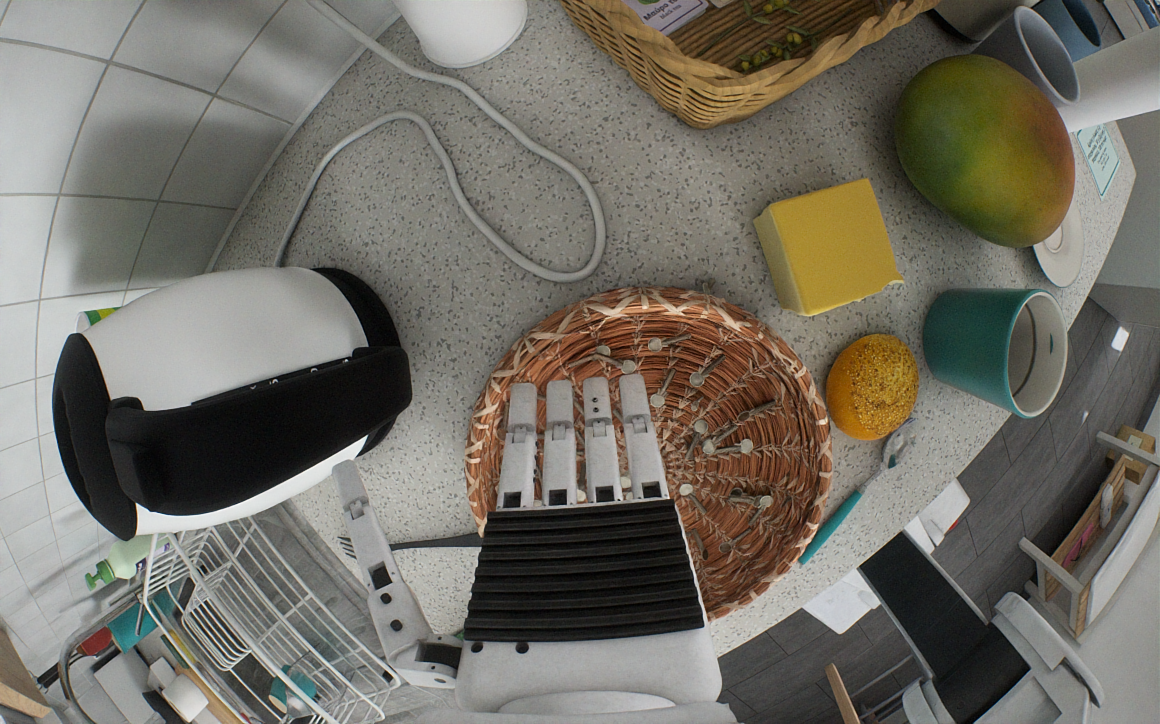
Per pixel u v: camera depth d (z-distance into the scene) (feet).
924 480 0.872
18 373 0.394
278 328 0.604
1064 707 0.374
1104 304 2.660
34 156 0.218
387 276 0.957
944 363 0.729
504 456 0.649
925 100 0.512
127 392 0.336
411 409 1.008
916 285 0.799
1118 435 2.935
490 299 0.935
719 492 0.921
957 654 1.048
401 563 1.106
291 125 0.894
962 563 3.770
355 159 0.915
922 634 1.285
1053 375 0.514
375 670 1.160
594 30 0.680
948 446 0.847
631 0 0.727
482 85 0.848
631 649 0.339
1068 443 3.242
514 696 0.302
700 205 0.843
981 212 0.539
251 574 1.269
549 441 0.667
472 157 0.883
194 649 1.627
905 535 1.772
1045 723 0.418
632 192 0.857
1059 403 3.207
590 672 0.320
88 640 0.914
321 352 0.688
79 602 1.057
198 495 0.294
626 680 0.309
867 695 4.300
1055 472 3.343
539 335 0.760
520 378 0.907
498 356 0.955
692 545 0.952
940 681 1.022
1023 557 3.605
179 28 0.370
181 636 1.632
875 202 0.652
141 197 0.598
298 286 0.708
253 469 0.353
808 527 0.776
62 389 0.265
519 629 0.359
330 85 0.877
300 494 1.121
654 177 0.845
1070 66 0.322
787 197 0.813
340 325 0.763
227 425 0.326
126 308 0.392
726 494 0.916
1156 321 1.736
